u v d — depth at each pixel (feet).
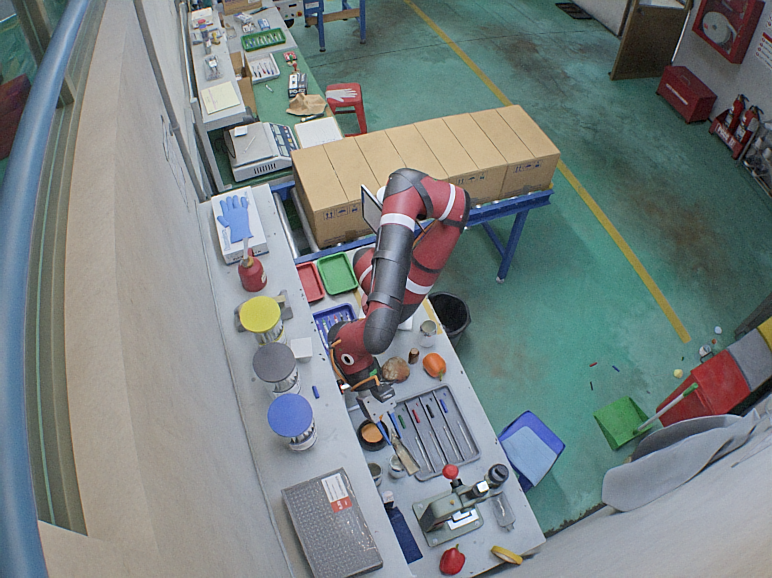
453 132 7.490
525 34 15.554
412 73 13.825
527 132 7.585
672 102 13.464
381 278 3.844
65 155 1.932
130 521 1.220
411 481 5.288
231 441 2.931
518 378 8.721
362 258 5.334
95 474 1.287
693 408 7.143
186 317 2.817
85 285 1.659
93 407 1.406
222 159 8.036
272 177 7.805
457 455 5.419
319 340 4.095
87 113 2.258
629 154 12.176
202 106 6.694
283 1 12.454
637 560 1.750
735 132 12.204
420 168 7.007
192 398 2.319
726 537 1.177
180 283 2.937
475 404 5.789
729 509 1.520
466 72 13.940
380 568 3.100
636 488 4.433
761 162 12.013
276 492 3.410
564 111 13.057
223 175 7.822
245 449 3.331
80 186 1.947
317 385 3.879
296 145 8.042
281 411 3.197
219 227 4.532
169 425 1.782
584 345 9.083
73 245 1.763
